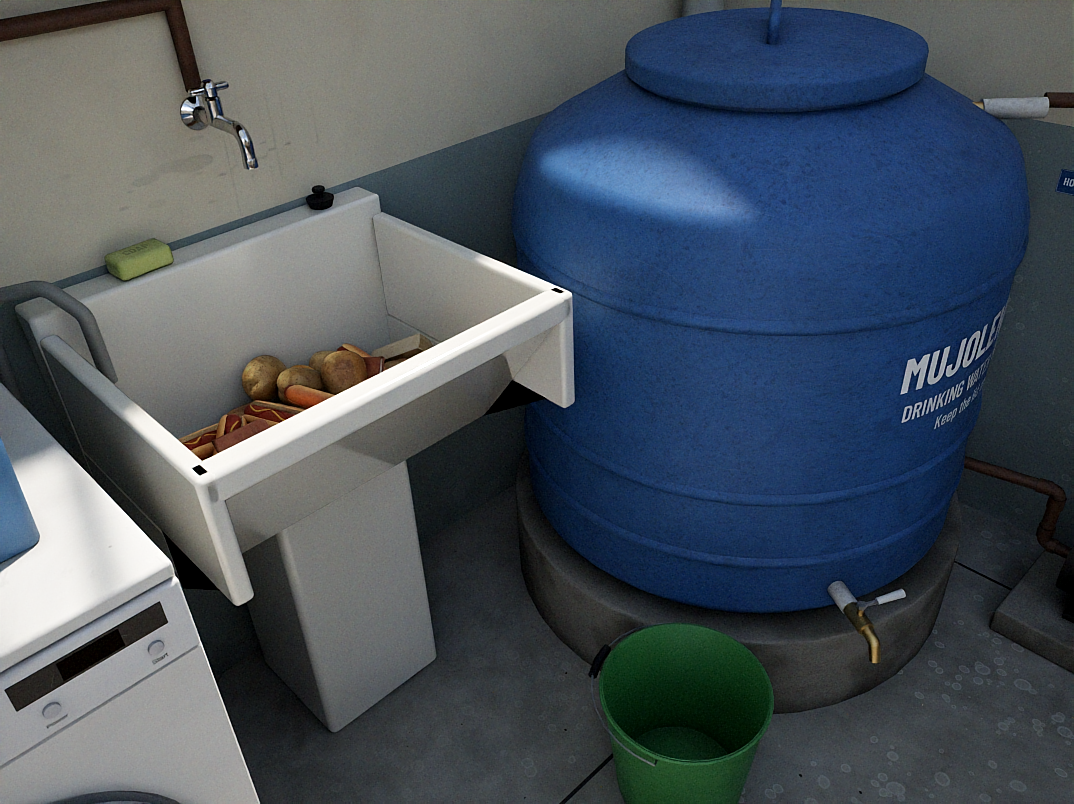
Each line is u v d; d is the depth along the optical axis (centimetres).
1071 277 180.2
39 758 91.0
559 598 183.7
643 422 147.7
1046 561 195.1
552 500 179.1
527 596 201.4
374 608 167.4
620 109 146.7
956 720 171.2
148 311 139.4
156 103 135.4
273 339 157.0
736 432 141.8
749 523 151.6
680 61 139.2
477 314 150.0
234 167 147.6
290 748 172.7
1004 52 171.8
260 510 120.1
